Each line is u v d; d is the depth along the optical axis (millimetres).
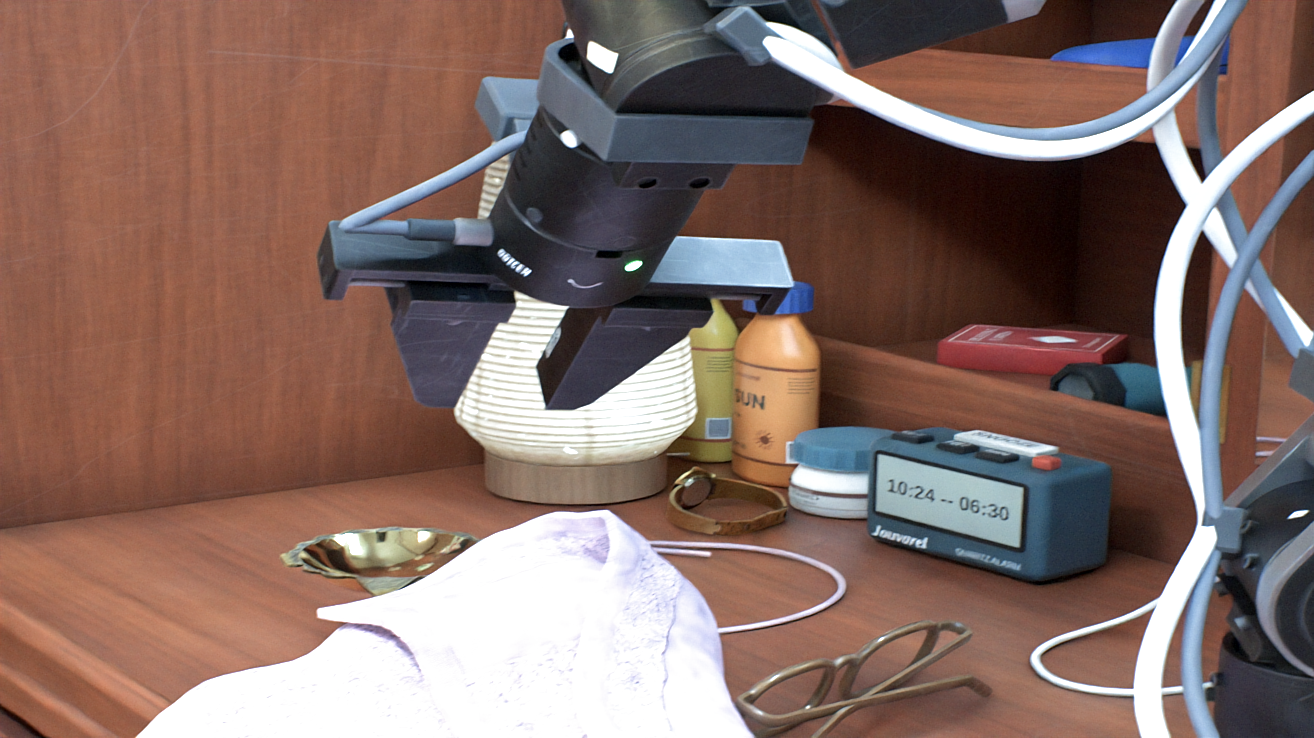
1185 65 718
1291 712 758
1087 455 1220
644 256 793
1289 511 771
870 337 1509
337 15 1263
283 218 1277
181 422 1276
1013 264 1556
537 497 1285
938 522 1175
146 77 1217
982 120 1241
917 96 1277
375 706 850
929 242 1514
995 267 1548
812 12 705
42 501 1246
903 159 1486
